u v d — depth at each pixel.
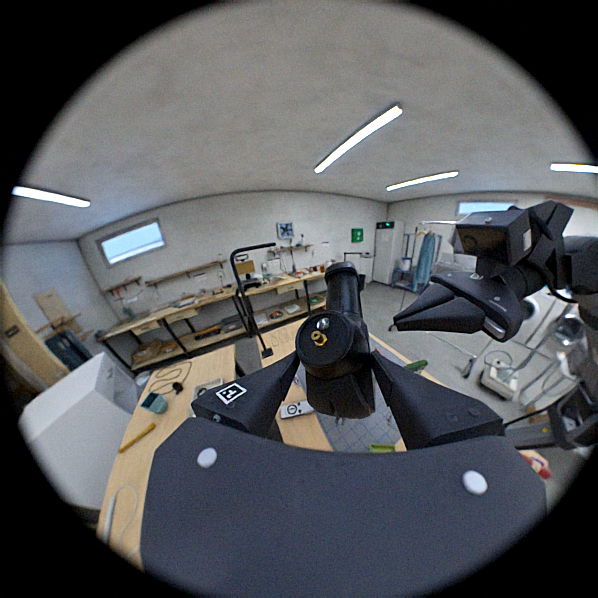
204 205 1.527
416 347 1.560
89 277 0.882
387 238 3.052
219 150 0.730
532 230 0.056
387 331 1.941
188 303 1.532
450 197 1.812
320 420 0.411
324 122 0.628
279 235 2.223
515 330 0.063
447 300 0.132
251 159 0.978
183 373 0.611
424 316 0.130
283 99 0.411
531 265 0.066
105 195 0.496
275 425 0.983
